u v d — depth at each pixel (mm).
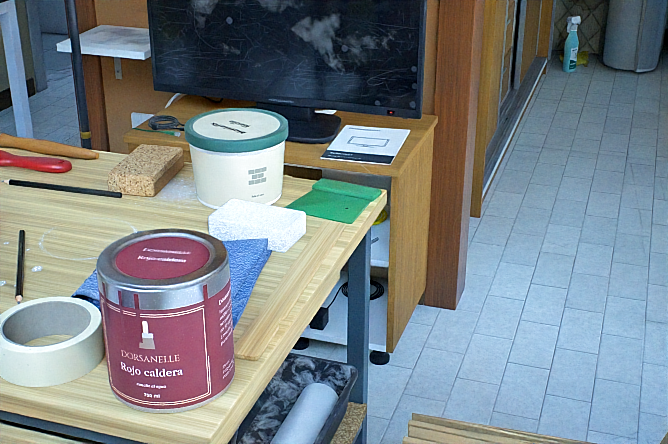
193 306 761
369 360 2214
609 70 4412
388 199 2326
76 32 2152
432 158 2269
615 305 2448
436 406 2053
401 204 2009
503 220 2915
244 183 1147
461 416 2021
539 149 3473
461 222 2316
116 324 771
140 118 2490
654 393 2099
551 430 1979
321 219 1147
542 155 3418
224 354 808
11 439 848
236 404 814
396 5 1942
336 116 2163
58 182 1249
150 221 1140
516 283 2553
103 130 2539
